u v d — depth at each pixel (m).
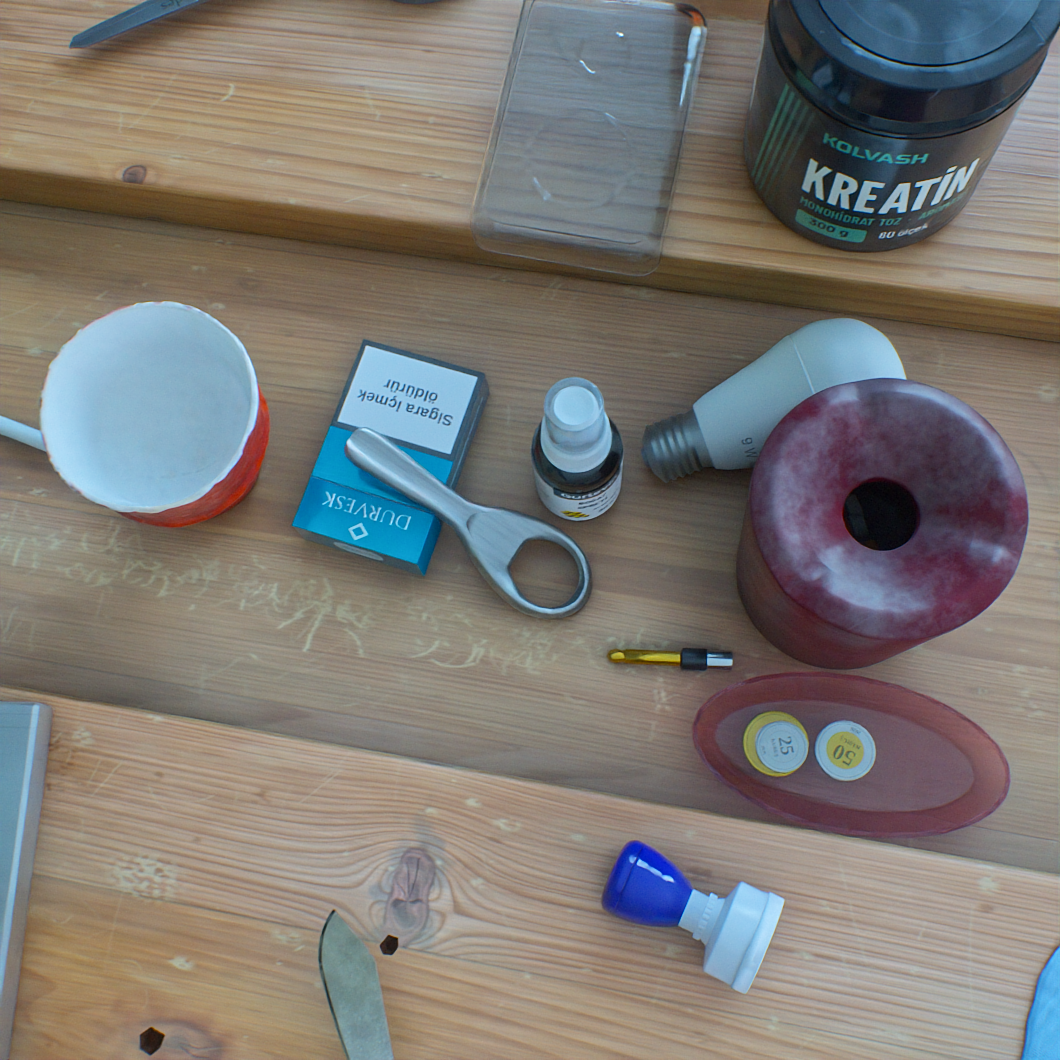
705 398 0.518
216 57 0.573
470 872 0.468
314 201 0.549
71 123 0.568
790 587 0.421
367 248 0.576
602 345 0.560
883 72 0.417
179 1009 0.462
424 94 0.560
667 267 0.541
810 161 0.475
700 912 0.437
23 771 0.474
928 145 0.443
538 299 0.568
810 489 0.431
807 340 0.500
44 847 0.481
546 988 0.456
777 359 0.504
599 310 0.564
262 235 0.586
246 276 0.580
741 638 0.520
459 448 0.529
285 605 0.537
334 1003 0.440
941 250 0.524
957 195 0.493
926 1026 0.444
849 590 0.416
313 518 0.522
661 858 0.445
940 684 0.510
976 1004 0.445
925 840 0.494
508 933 0.461
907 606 0.412
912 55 0.417
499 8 0.570
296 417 0.560
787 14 0.431
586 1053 0.449
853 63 0.418
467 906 0.465
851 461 0.437
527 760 0.513
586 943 0.459
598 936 0.459
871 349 0.492
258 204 0.553
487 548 0.517
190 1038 0.459
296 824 0.477
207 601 0.540
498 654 0.525
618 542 0.535
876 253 0.525
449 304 0.570
